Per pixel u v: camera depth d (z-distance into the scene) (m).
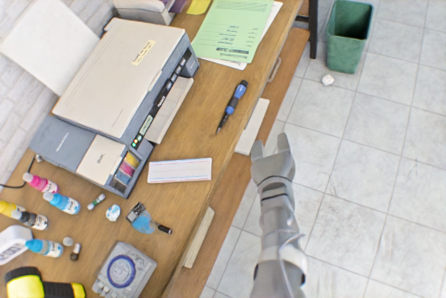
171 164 0.803
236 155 1.409
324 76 1.728
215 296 1.355
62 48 0.802
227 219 1.293
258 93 0.873
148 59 0.771
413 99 1.559
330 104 1.646
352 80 1.681
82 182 0.848
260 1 1.004
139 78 0.750
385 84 1.630
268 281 0.380
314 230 1.393
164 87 0.782
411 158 1.434
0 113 0.844
